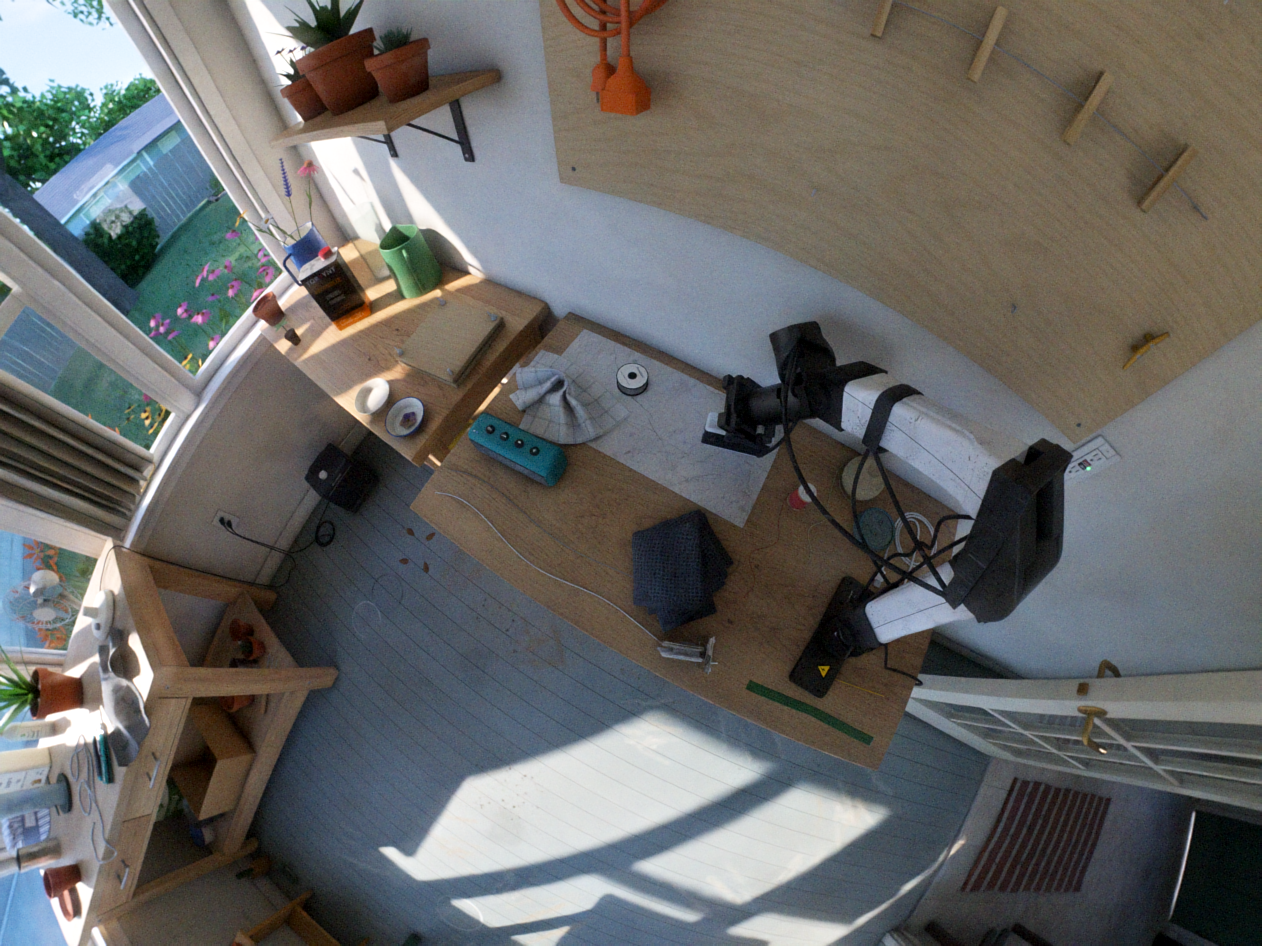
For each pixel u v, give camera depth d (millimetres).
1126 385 222
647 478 647
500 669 1207
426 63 292
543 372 685
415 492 1460
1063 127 119
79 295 271
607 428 679
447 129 477
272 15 239
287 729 897
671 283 589
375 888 752
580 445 670
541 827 972
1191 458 185
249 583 1148
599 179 456
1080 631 593
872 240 342
